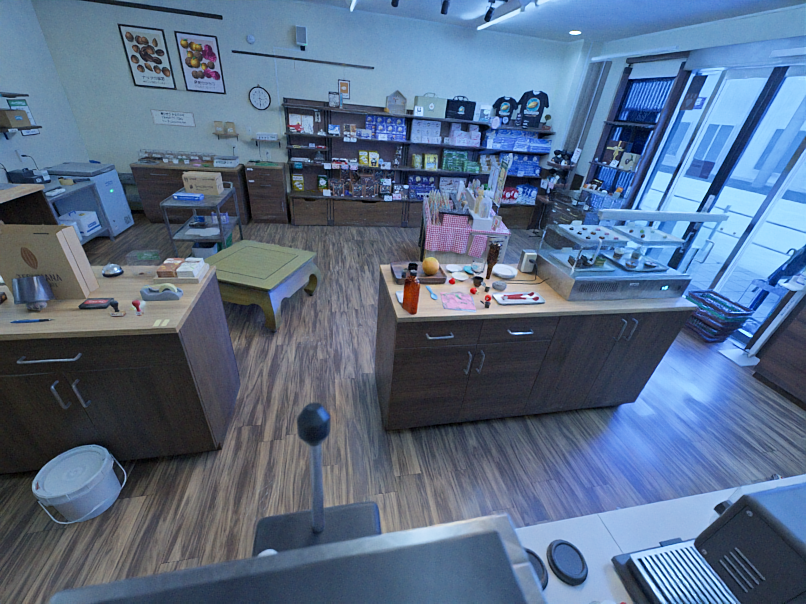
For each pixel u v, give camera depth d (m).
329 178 5.311
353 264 4.171
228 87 4.494
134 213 5.064
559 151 5.065
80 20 3.907
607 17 3.632
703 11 3.172
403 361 1.742
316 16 4.289
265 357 2.583
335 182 5.109
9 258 1.347
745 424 2.406
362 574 0.239
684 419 2.398
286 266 2.927
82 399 1.437
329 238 4.866
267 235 4.761
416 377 1.823
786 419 2.485
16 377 1.362
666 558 0.729
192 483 1.724
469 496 1.788
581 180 5.249
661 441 2.211
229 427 2.025
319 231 5.081
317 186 5.350
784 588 0.467
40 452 1.584
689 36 3.654
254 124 4.768
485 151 5.571
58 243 1.353
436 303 1.719
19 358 1.322
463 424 2.193
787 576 0.463
